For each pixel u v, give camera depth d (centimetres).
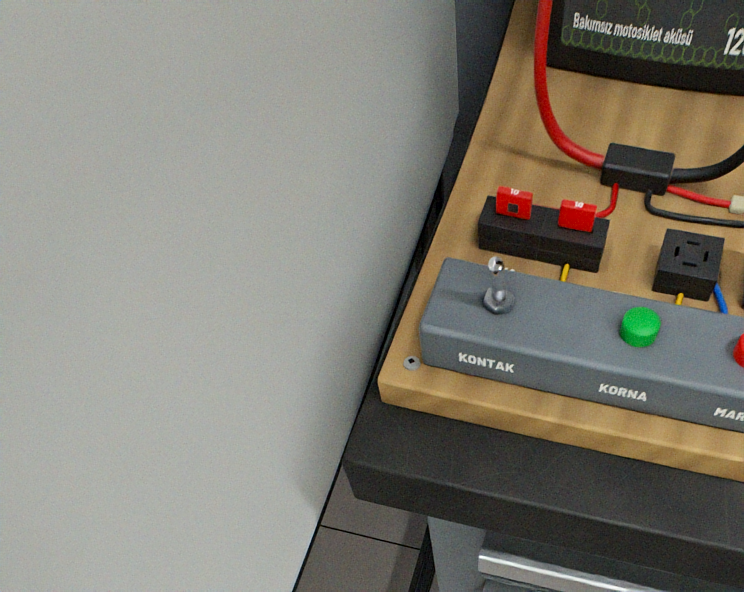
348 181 37.7
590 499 31.5
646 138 39.6
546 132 39.6
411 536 131.4
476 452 32.4
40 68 19.1
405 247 50.8
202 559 29.4
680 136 39.7
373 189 41.8
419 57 47.1
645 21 39.1
